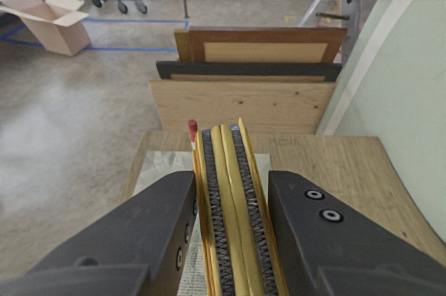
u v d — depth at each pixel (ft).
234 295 0.307
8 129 6.073
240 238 0.337
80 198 4.834
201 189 0.387
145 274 0.173
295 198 0.314
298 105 3.016
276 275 0.319
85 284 0.167
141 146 1.894
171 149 1.871
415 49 1.633
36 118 6.327
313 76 2.746
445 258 1.386
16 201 4.837
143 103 6.684
